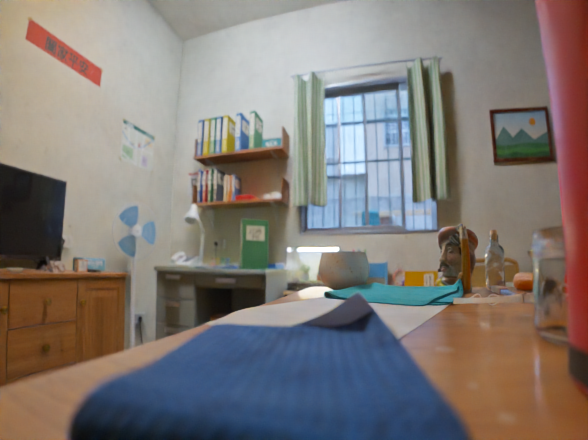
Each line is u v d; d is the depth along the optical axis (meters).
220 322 0.274
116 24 2.336
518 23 2.298
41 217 1.609
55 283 1.469
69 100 1.933
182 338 0.212
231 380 0.101
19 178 1.481
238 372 0.110
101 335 1.756
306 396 0.088
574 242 0.109
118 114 2.393
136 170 2.610
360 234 2.532
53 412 0.093
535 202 2.148
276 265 2.394
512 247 2.171
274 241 2.744
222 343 0.148
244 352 0.136
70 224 1.946
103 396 0.076
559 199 2.094
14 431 0.078
